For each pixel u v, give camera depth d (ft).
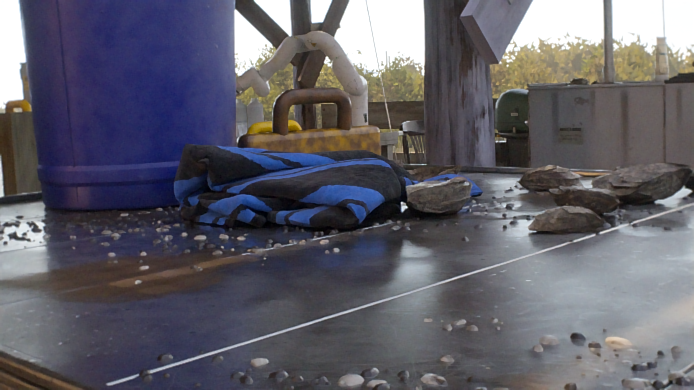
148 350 1.457
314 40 13.338
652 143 9.459
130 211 3.326
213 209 2.849
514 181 3.814
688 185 3.180
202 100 3.421
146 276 2.066
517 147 21.961
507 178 3.950
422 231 2.564
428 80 8.878
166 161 3.349
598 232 2.425
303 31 27.195
